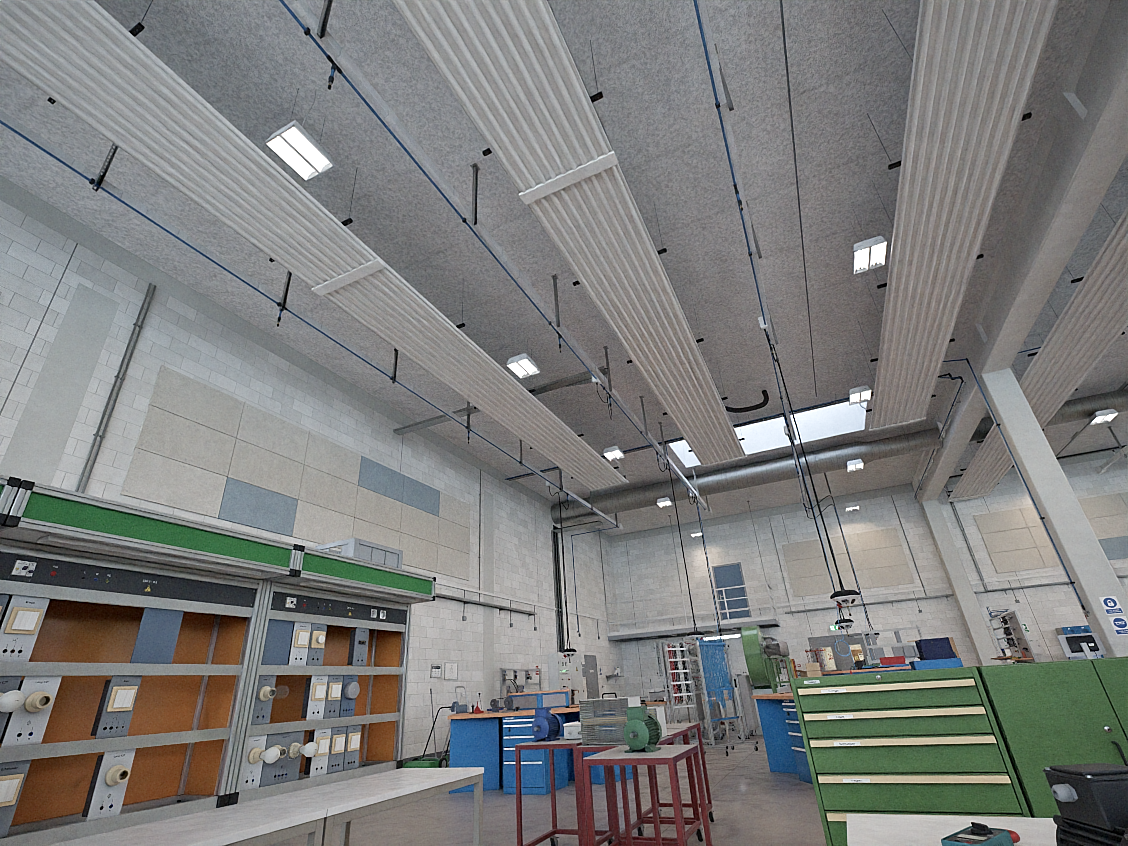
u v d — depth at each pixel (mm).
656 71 5468
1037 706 2254
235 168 5144
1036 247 7089
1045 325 10053
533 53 4378
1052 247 6997
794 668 12474
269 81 5330
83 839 1707
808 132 6185
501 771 7280
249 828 1706
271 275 7705
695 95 5716
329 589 2750
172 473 6940
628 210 5881
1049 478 8939
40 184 6192
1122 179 7071
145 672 2013
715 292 8630
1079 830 769
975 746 2291
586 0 4868
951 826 1229
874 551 17786
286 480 8485
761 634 12202
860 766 2430
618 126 5979
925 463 15935
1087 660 2255
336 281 6542
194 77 5255
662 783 6558
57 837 1693
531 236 7341
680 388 9494
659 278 6894
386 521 10310
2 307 5789
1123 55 4897
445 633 11150
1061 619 15218
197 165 5081
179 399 7253
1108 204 7448
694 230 7421
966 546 16795
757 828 4310
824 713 2556
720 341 9884
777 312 9201
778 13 5058
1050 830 1153
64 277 6392
